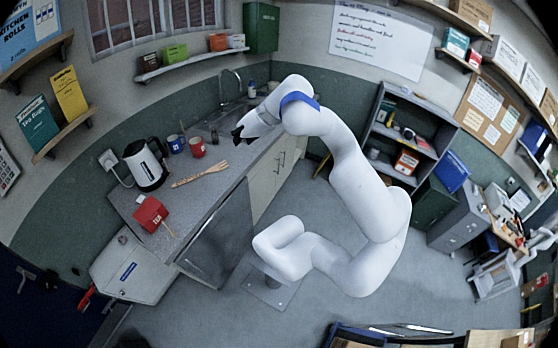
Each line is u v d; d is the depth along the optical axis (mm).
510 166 693
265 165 1162
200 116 1152
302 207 1786
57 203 399
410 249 1426
